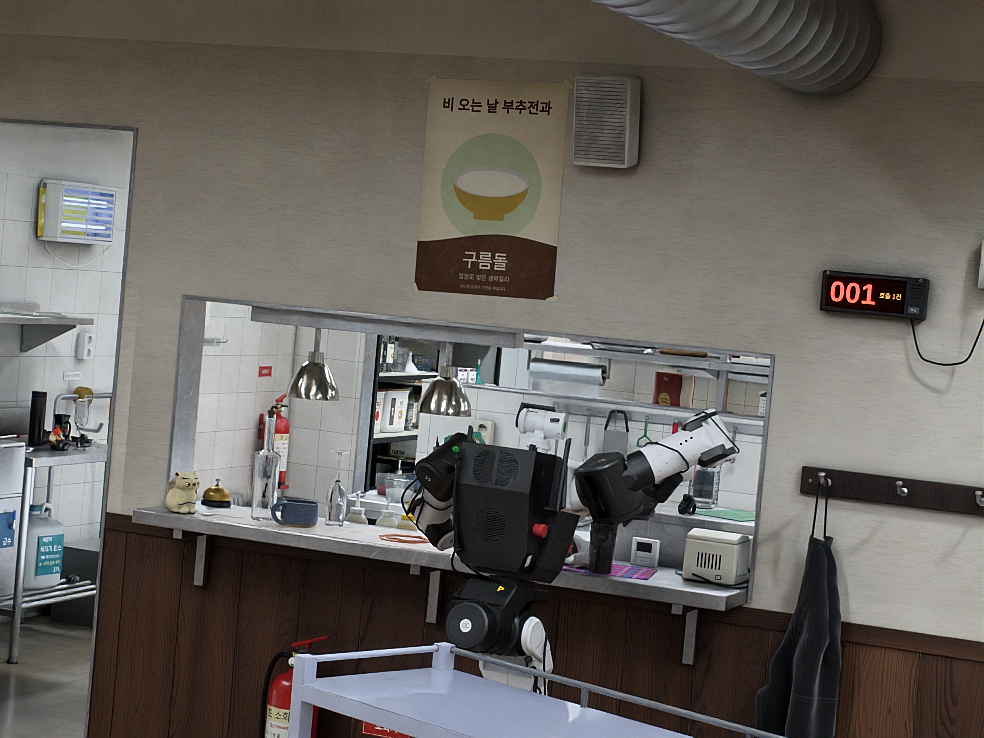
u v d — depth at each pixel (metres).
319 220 6.139
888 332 5.514
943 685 5.469
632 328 5.780
